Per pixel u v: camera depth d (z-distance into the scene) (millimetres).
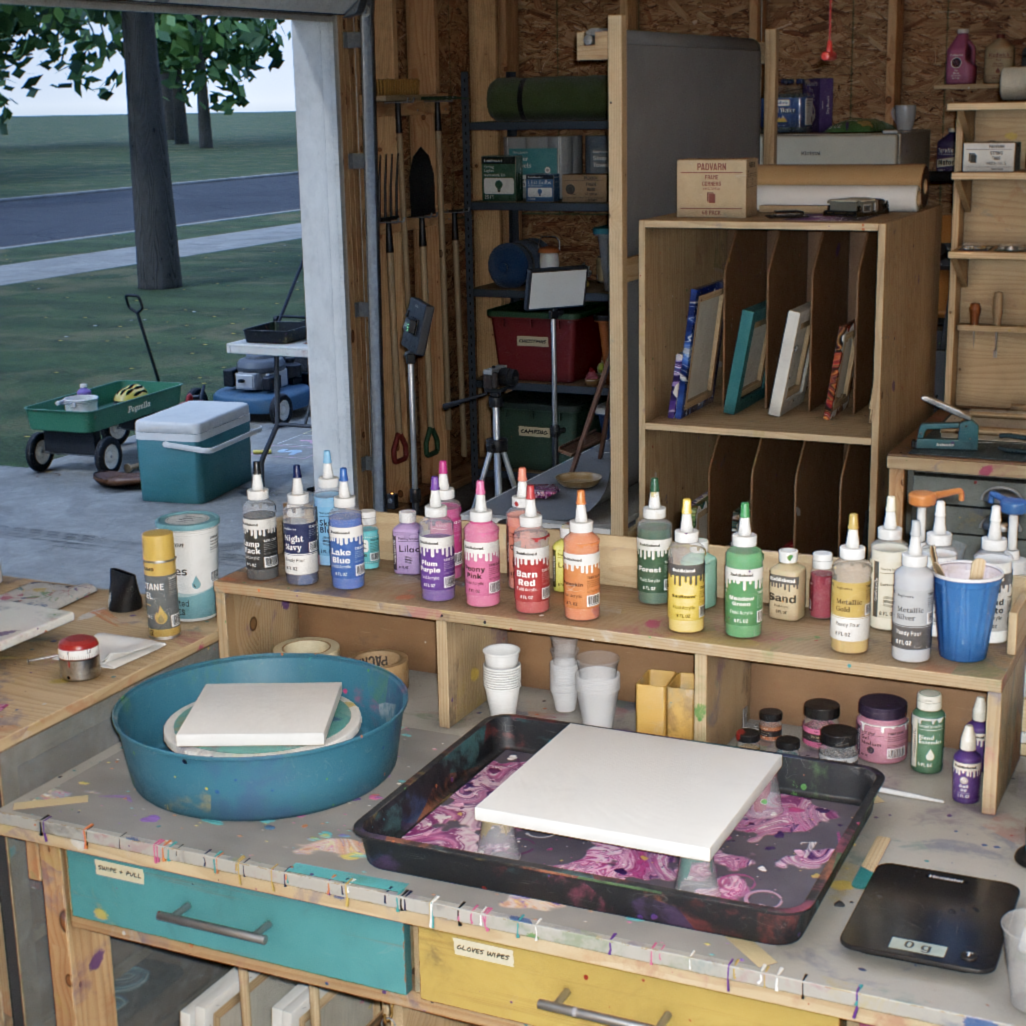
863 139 6477
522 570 2431
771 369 4632
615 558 2568
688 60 4871
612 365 4477
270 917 2146
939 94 7117
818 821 2163
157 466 7610
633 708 2590
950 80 6773
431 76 7258
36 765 2700
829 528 4883
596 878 1919
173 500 7631
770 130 5536
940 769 2322
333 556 2579
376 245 6690
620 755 2201
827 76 7303
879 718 2341
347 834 2167
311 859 2098
